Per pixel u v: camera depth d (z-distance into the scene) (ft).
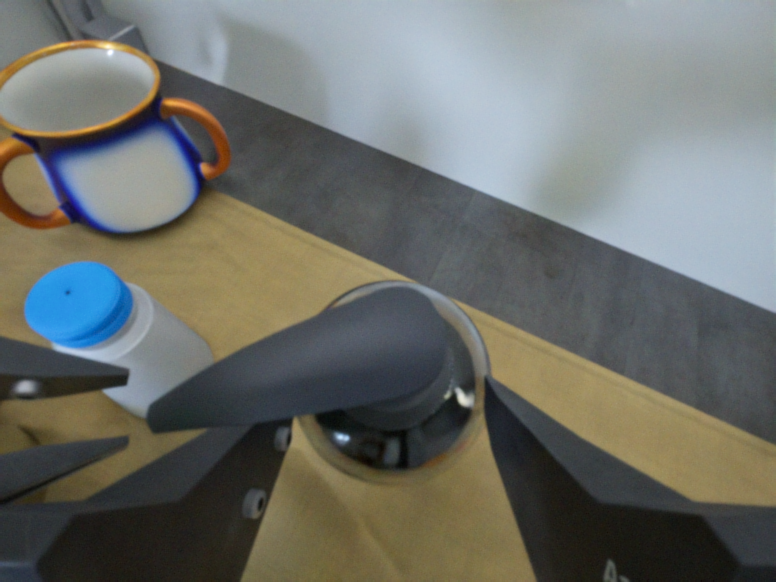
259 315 0.972
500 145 1.098
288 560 0.734
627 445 0.897
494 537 0.783
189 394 0.201
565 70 0.882
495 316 1.035
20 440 0.733
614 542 0.207
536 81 0.927
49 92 0.918
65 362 0.279
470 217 1.197
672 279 1.151
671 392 0.975
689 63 0.775
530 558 0.303
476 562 0.760
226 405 0.196
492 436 0.368
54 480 0.277
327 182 1.214
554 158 1.058
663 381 0.988
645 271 1.156
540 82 0.925
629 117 0.899
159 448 0.807
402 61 1.033
